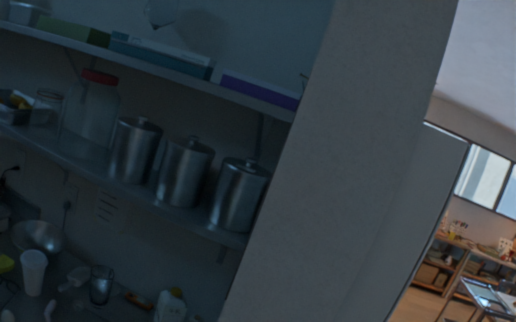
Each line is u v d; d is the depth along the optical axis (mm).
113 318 977
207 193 1092
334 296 346
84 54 1136
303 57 1000
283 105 812
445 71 2859
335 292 346
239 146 1068
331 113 325
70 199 1212
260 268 358
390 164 320
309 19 982
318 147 331
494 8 1297
